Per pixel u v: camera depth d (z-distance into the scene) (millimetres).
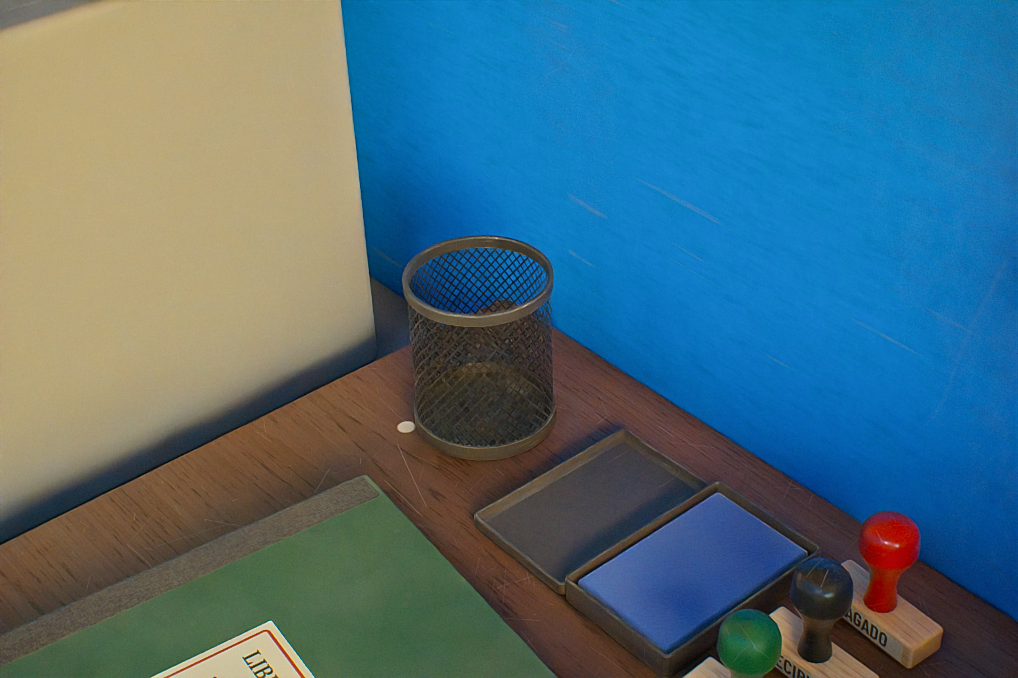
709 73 742
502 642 693
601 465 823
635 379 892
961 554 739
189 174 849
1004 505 703
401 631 700
